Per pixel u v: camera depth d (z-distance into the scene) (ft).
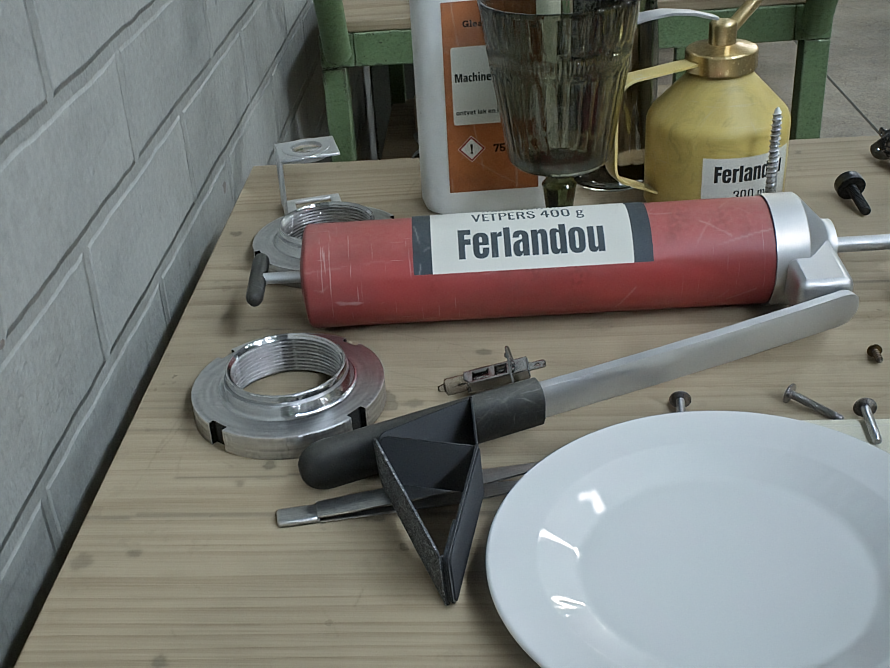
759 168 2.149
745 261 1.808
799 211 1.813
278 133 3.720
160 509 1.568
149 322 2.281
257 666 1.292
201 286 2.178
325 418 1.660
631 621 1.266
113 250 2.081
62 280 1.833
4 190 1.627
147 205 2.293
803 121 3.653
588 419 1.665
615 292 1.845
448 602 1.347
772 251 1.802
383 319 1.910
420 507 1.512
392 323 1.939
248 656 1.307
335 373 1.814
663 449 1.496
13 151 1.661
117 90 2.132
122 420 2.100
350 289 1.866
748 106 2.127
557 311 1.891
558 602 1.283
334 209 2.304
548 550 1.365
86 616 1.391
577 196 2.395
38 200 1.747
